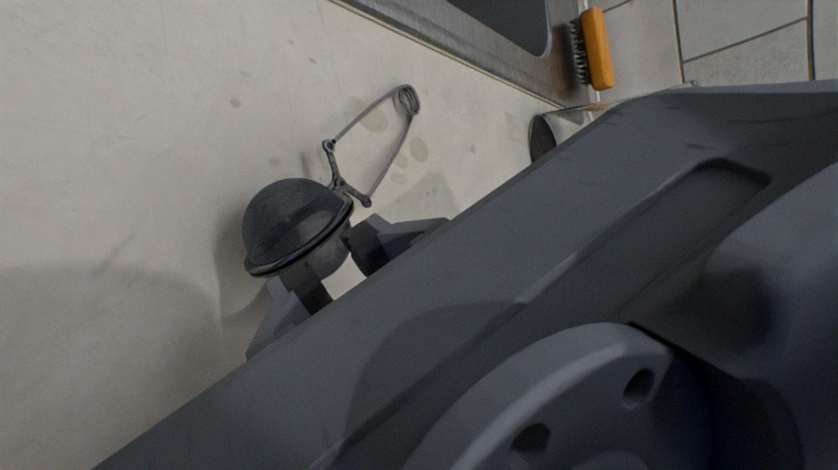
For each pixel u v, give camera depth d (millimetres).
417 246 112
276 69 227
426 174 309
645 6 590
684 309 66
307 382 88
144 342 167
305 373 90
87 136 163
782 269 58
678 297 67
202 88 196
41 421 148
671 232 88
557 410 55
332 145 221
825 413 70
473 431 51
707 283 63
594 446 61
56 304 152
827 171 70
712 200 91
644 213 95
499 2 556
